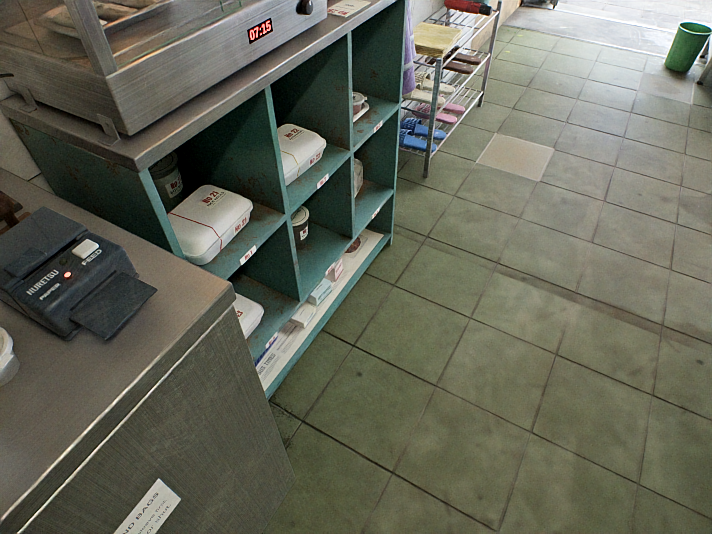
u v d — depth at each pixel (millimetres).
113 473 514
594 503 1175
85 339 526
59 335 517
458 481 1220
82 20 516
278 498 1093
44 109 716
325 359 1480
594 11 3609
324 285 1534
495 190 2059
